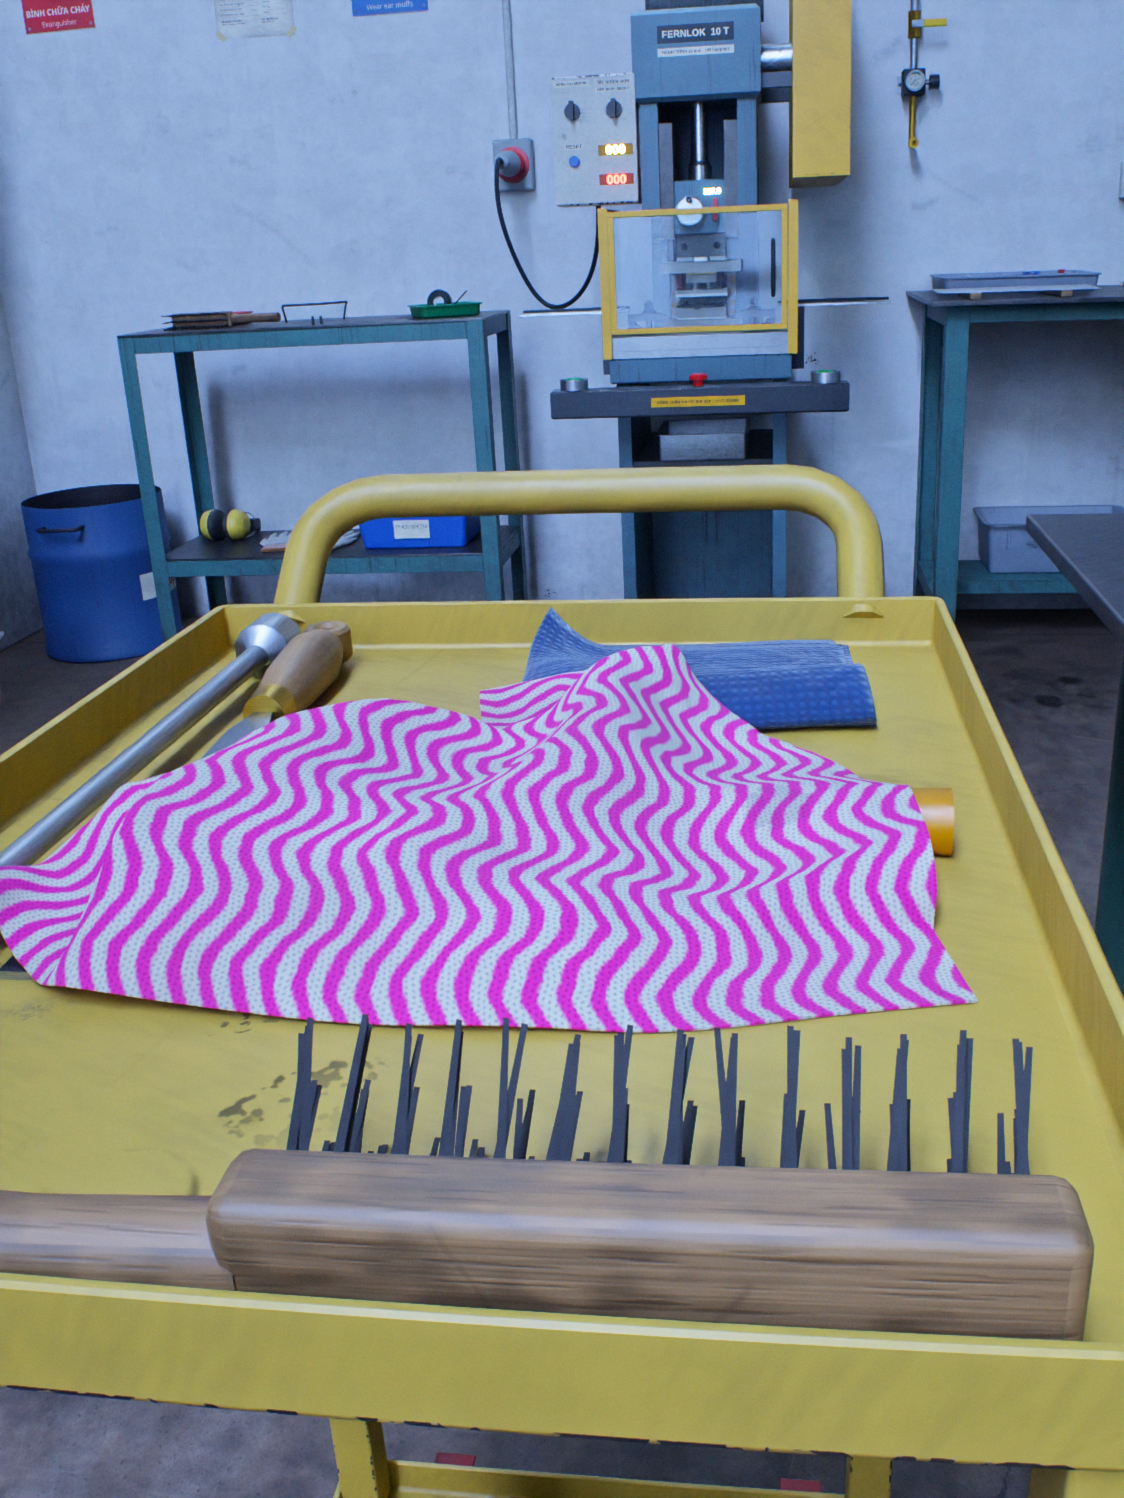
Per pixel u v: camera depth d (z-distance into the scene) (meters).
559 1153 0.272
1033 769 2.624
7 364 3.802
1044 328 3.438
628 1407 0.242
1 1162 0.327
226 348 3.189
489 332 3.175
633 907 0.406
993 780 0.505
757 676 0.598
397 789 0.458
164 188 3.600
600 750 0.477
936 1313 0.240
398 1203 0.251
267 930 0.394
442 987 0.379
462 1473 0.959
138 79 3.507
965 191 3.347
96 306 3.740
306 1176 0.259
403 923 0.393
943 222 3.380
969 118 3.286
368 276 3.615
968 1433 0.234
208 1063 0.365
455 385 3.691
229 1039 0.376
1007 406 3.519
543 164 3.456
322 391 3.744
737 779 0.493
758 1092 0.342
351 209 3.558
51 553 3.541
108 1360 0.256
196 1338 0.250
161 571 3.411
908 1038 0.361
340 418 3.765
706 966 0.393
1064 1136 0.319
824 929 0.411
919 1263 0.237
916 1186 0.248
